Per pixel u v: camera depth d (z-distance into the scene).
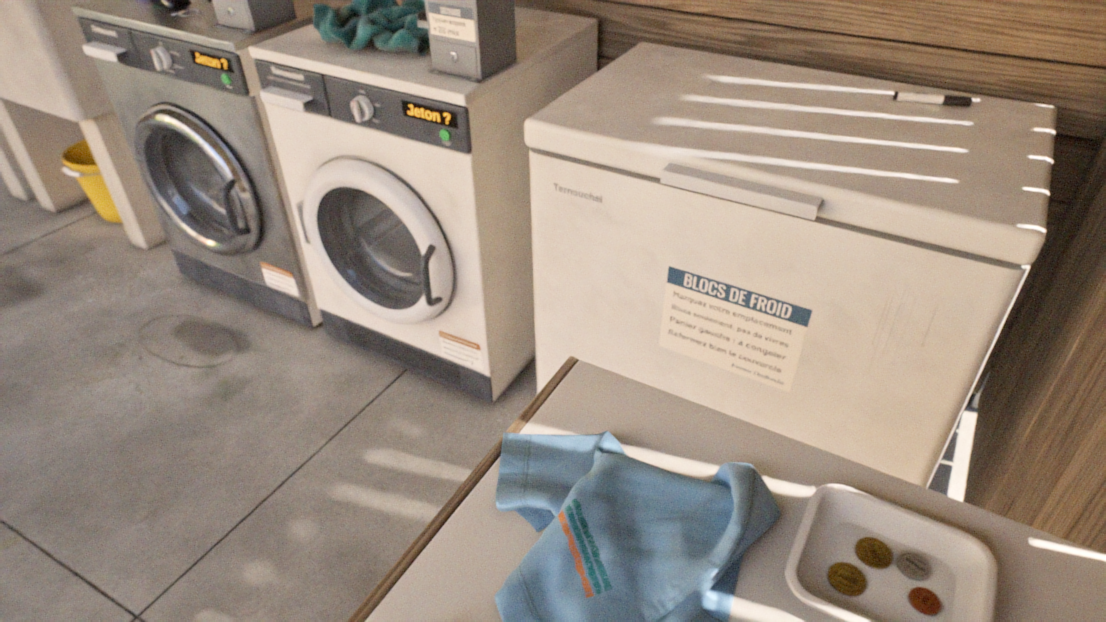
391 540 1.626
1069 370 1.116
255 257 2.143
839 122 1.338
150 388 2.024
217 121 1.881
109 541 1.635
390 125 1.569
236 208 1.966
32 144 2.659
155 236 2.593
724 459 0.648
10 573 1.576
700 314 1.402
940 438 1.286
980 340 1.152
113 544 1.628
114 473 1.788
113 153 2.379
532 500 0.591
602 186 1.358
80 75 2.200
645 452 0.655
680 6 1.746
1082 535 0.828
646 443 0.663
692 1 1.726
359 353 2.133
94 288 2.405
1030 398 1.305
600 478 0.597
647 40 1.833
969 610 0.525
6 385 2.041
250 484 1.755
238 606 1.506
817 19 1.611
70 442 1.870
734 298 1.342
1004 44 1.466
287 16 1.810
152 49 1.849
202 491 1.740
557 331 1.633
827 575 0.553
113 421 1.926
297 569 1.571
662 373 1.538
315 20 1.636
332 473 1.778
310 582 1.547
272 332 2.214
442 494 1.724
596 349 1.600
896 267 1.156
